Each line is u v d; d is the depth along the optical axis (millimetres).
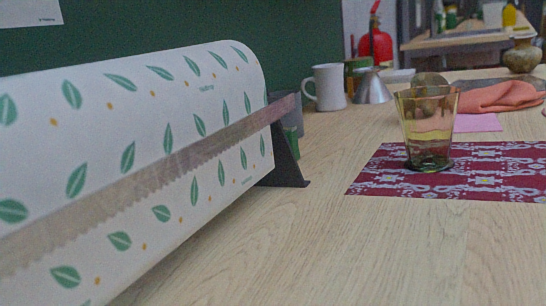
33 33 608
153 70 510
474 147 856
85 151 403
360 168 824
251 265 544
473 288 454
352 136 1038
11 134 350
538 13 5539
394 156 862
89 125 410
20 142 354
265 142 716
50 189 372
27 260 314
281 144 758
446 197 660
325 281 493
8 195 341
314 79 1327
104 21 715
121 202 390
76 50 668
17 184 348
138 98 469
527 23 3288
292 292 481
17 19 588
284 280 505
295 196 733
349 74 1563
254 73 686
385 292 463
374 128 1081
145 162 469
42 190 366
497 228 561
